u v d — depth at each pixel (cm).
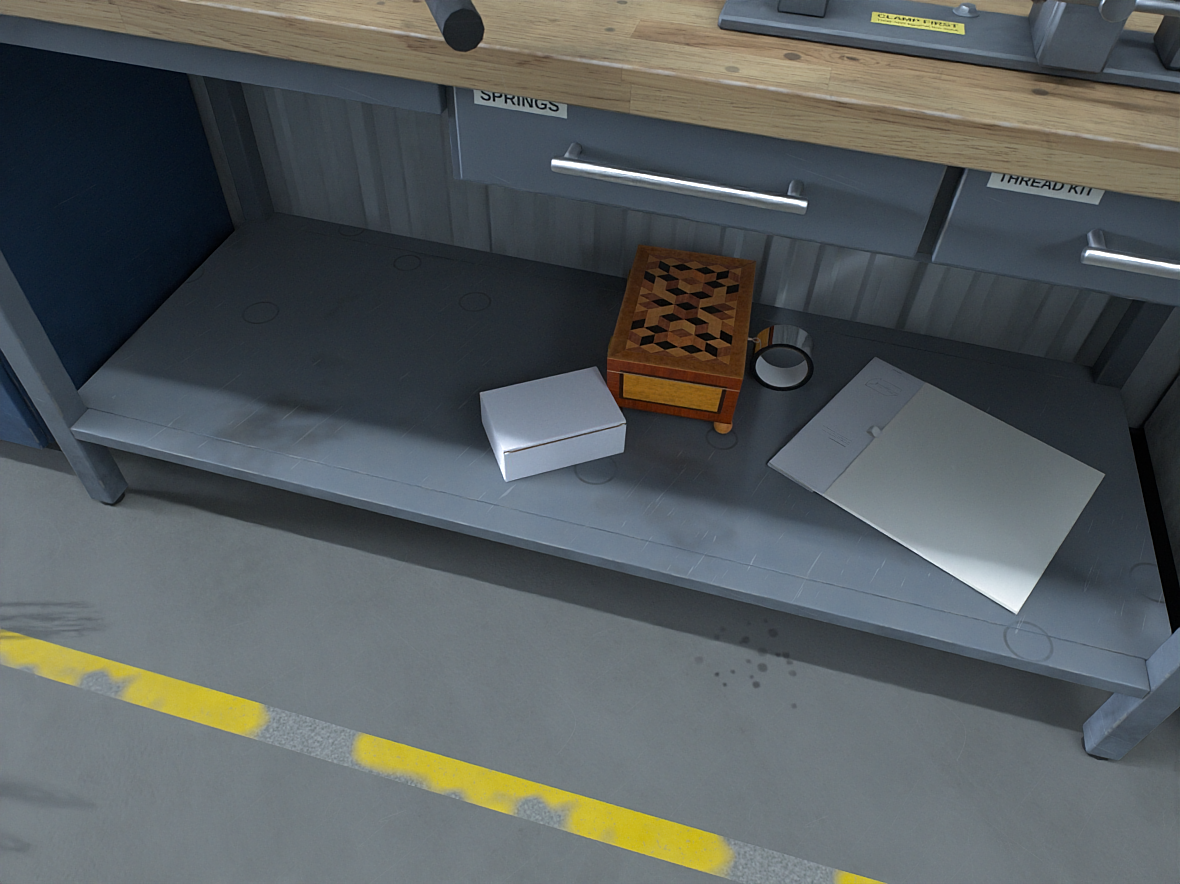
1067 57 66.6
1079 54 66.3
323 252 168.0
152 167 157.5
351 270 164.4
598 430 129.7
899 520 126.4
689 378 130.7
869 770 122.7
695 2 77.4
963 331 158.9
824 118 67.1
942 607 117.8
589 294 161.7
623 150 77.3
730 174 76.2
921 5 75.5
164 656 131.1
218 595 138.6
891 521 126.2
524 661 132.5
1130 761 124.8
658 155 76.8
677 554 122.4
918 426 139.6
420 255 168.3
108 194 148.7
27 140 130.8
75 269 145.2
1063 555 124.4
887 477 132.0
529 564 144.5
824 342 154.5
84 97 139.3
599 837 115.3
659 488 130.4
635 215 158.4
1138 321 139.6
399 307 157.4
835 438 137.5
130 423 136.1
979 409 144.2
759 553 122.9
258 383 143.0
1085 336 151.6
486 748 123.1
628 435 137.6
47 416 134.2
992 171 66.6
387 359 147.9
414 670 130.9
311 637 134.1
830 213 76.3
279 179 176.9
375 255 167.9
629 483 130.9
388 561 144.0
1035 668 113.5
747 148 74.1
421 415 139.2
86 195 144.1
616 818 117.0
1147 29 76.5
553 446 128.3
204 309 155.3
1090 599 119.4
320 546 145.6
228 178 180.2
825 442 136.8
